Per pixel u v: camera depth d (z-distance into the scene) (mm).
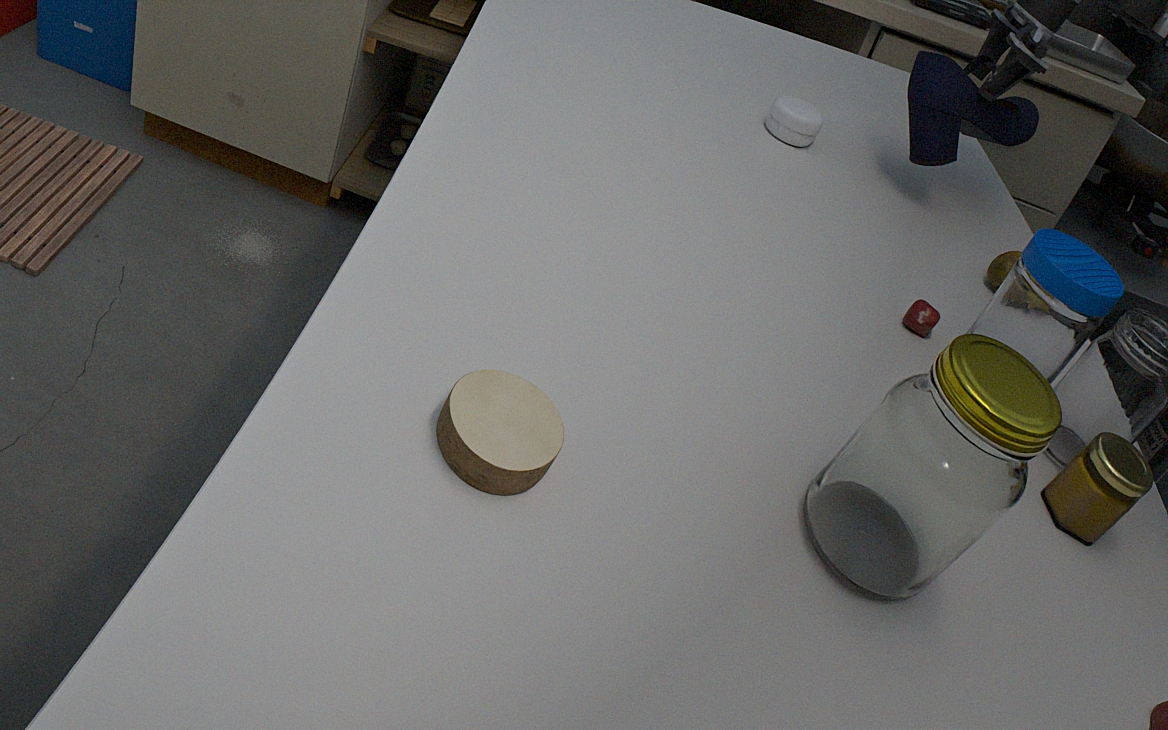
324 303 594
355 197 2002
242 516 436
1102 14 1105
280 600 389
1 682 973
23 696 957
